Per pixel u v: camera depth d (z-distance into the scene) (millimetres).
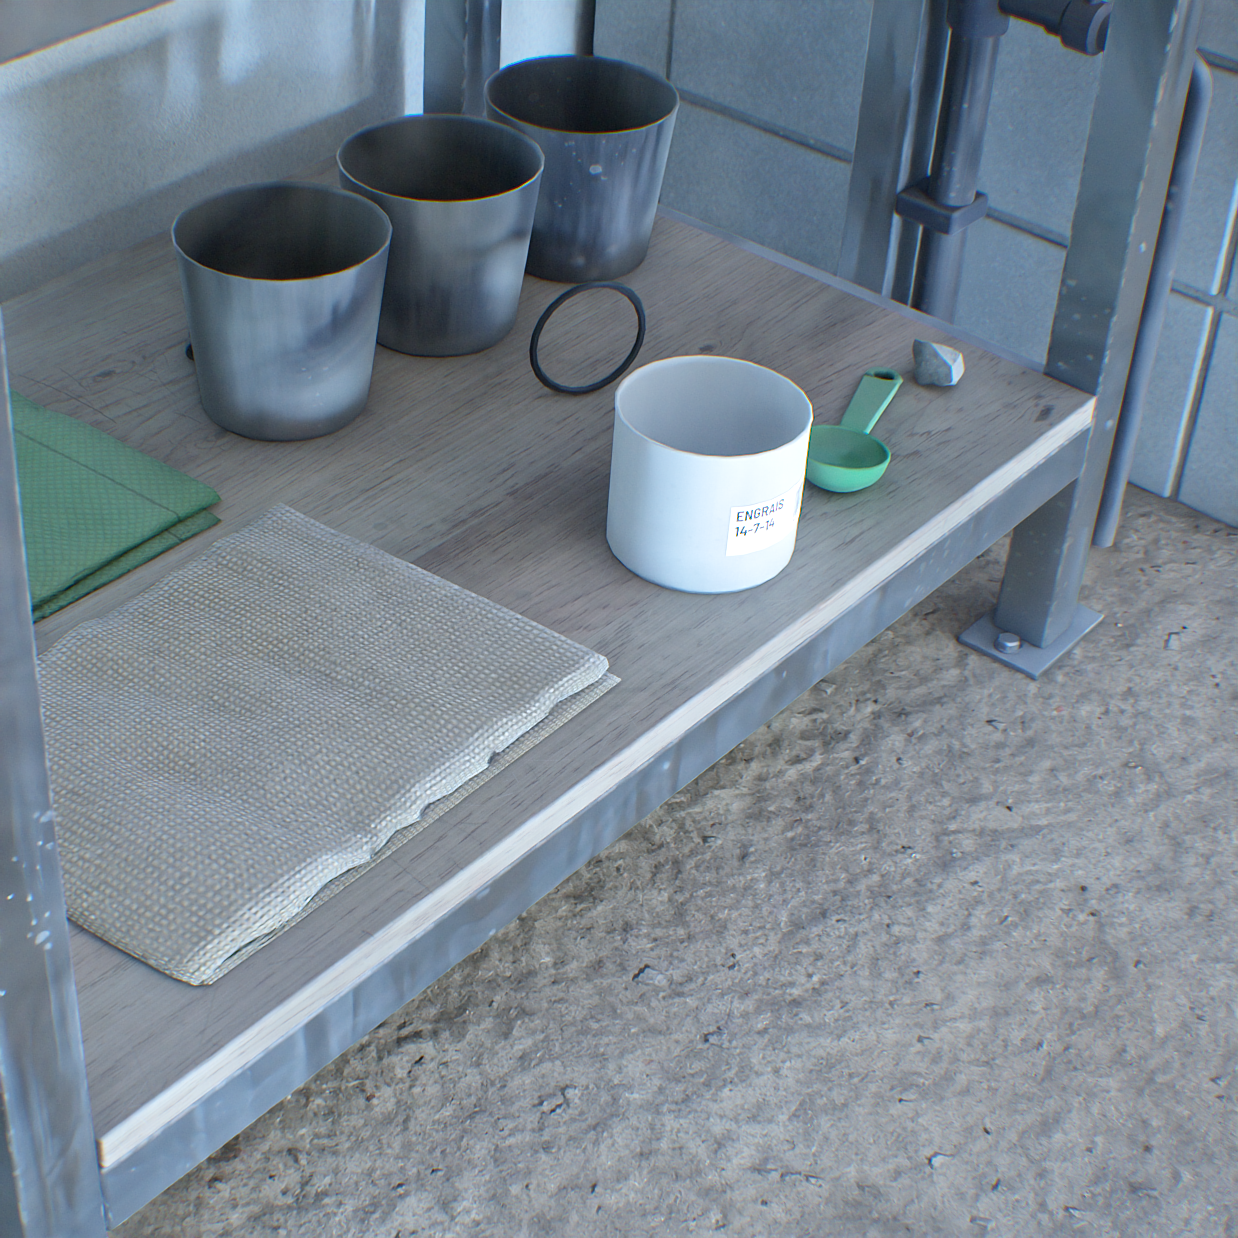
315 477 1276
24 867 793
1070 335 1375
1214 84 1476
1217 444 1612
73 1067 869
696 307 1442
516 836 1058
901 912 1315
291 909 999
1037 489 1369
